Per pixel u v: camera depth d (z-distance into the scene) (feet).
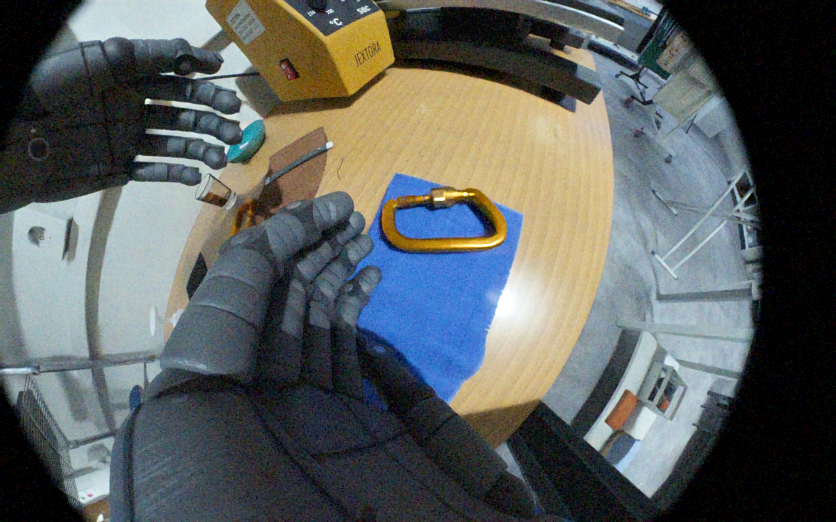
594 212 0.294
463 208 0.424
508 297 0.354
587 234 0.298
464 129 0.470
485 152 0.435
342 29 0.330
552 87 0.321
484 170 0.427
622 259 1.652
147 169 0.187
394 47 0.534
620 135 1.714
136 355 0.730
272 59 0.457
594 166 0.301
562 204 0.336
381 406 0.381
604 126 0.281
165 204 0.723
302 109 0.793
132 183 0.475
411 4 0.290
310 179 0.603
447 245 0.375
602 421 0.890
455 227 0.422
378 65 0.548
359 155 0.565
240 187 0.784
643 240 1.424
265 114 0.974
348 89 0.551
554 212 0.343
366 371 0.254
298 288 0.184
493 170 0.419
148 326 0.829
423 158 0.491
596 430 0.884
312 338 0.188
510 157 0.408
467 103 0.488
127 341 0.650
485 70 0.499
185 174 0.217
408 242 0.402
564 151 0.347
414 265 0.435
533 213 0.364
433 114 0.518
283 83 0.618
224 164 0.257
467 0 0.201
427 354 0.360
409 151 0.511
